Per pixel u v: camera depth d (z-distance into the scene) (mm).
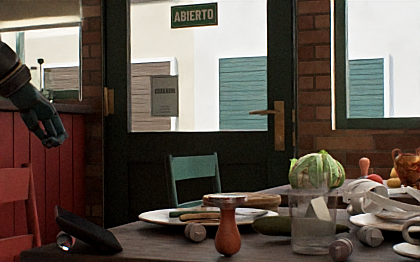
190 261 964
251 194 1604
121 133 3355
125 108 3346
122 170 3353
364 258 973
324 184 2148
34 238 1726
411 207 1360
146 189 3316
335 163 2177
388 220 1303
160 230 1281
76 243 1132
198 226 1135
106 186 3383
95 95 3396
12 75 1072
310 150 2985
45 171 3094
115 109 3368
